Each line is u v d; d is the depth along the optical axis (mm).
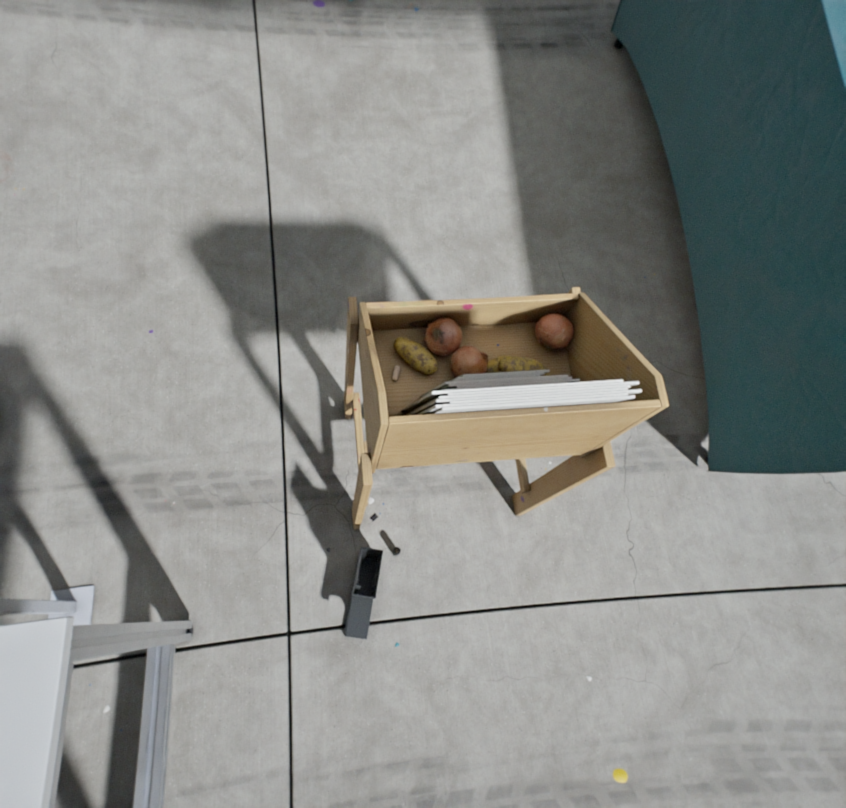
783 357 1517
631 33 2172
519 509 1718
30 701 802
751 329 1620
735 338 1685
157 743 1312
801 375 1467
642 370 1006
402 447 1039
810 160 1421
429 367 1214
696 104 1817
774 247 1528
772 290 1540
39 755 787
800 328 1461
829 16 1389
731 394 1716
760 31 1568
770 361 1560
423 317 1225
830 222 1373
